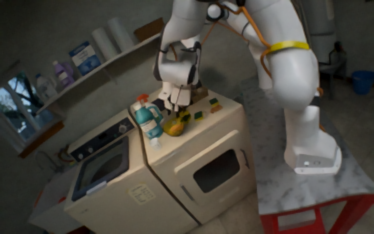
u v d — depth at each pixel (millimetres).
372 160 964
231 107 1032
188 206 1162
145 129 1068
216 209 1297
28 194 1428
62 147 1443
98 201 915
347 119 1416
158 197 1059
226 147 1028
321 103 1843
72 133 1441
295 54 305
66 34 1140
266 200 474
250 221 1187
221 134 1024
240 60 1790
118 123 1344
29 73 1109
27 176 1369
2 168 1238
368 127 1182
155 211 1098
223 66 1746
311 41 1660
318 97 393
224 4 780
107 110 1495
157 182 1011
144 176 963
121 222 1035
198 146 995
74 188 979
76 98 1356
